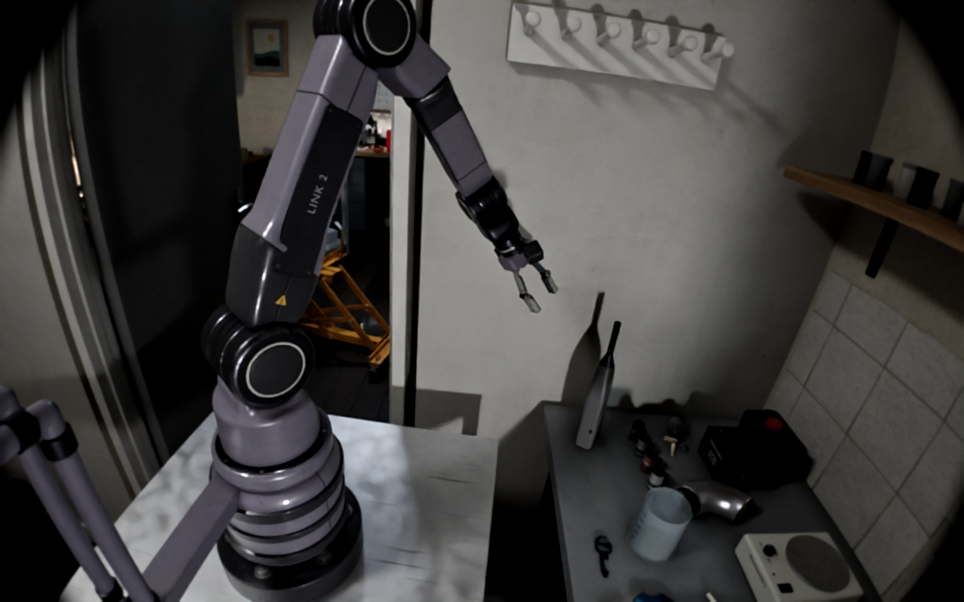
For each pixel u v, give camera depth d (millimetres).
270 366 446
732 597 642
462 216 856
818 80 727
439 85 495
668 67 715
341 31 397
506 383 1034
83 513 266
